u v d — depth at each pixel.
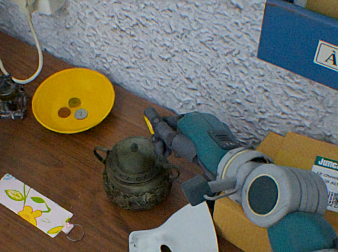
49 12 0.922
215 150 0.661
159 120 0.721
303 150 0.715
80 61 1.057
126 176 0.793
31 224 0.880
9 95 0.954
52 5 0.917
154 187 0.809
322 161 0.702
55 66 1.051
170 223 0.818
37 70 1.027
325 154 0.708
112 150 0.821
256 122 0.869
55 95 1.000
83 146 0.946
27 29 1.090
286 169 0.574
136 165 0.787
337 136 0.782
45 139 0.964
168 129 0.711
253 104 0.842
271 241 0.574
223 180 0.606
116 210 0.874
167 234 0.815
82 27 0.969
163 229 0.817
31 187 0.916
